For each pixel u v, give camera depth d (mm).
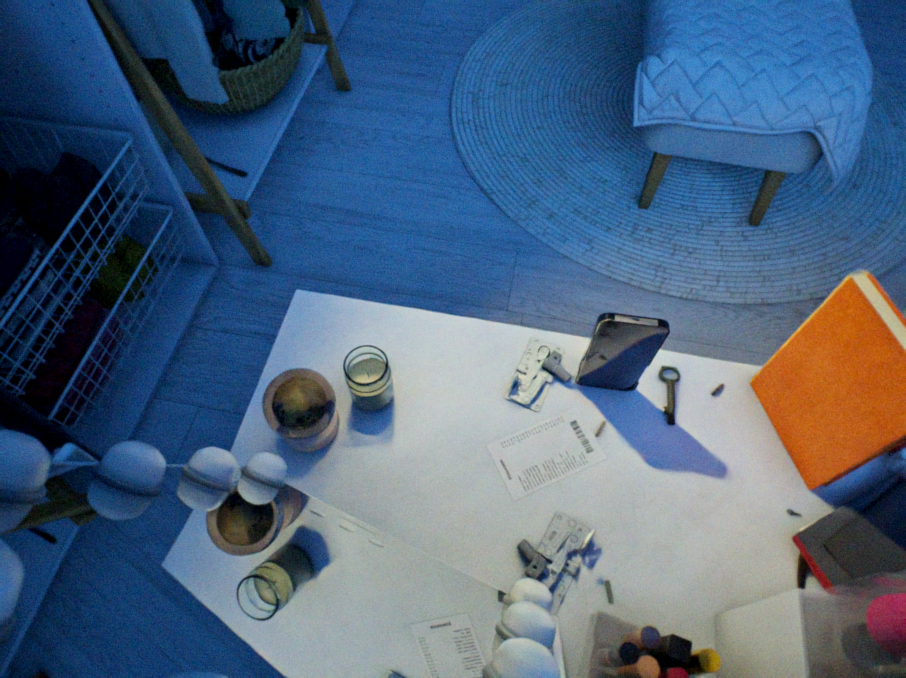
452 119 1802
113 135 1126
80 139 1180
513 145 1746
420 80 1914
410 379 737
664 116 1319
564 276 1506
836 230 1594
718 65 1226
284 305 1445
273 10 990
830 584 610
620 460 686
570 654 580
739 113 1252
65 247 1122
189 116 1549
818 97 1208
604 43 2033
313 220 1591
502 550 631
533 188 1658
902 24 2148
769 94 1226
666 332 615
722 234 1581
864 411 568
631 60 1976
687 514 654
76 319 1152
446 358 753
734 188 1674
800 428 664
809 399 640
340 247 1543
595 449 692
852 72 1221
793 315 1455
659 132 1392
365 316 784
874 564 611
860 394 569
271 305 1444
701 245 1556
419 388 730
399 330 774
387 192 1649
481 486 667
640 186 1670
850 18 1329
